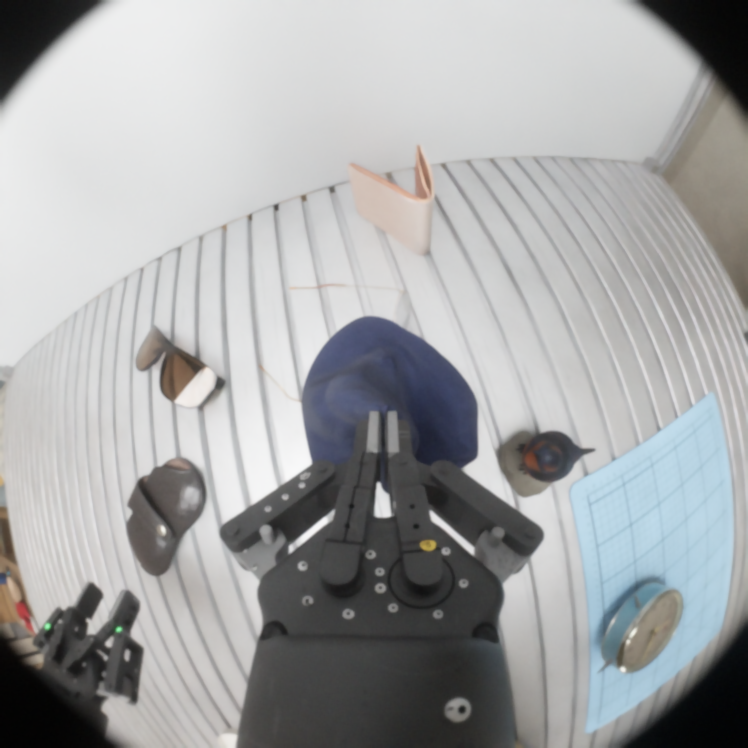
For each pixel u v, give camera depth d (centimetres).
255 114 23.9
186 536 26.3
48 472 30.8
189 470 27.3
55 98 8.8
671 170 86.8
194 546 26.1
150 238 34.4
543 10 12.1
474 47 19.1
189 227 35.9
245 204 36.1
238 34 14.0
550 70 20.7
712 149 52.9
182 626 22.8
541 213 32.8
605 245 30.6
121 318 36.2
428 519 9.7
